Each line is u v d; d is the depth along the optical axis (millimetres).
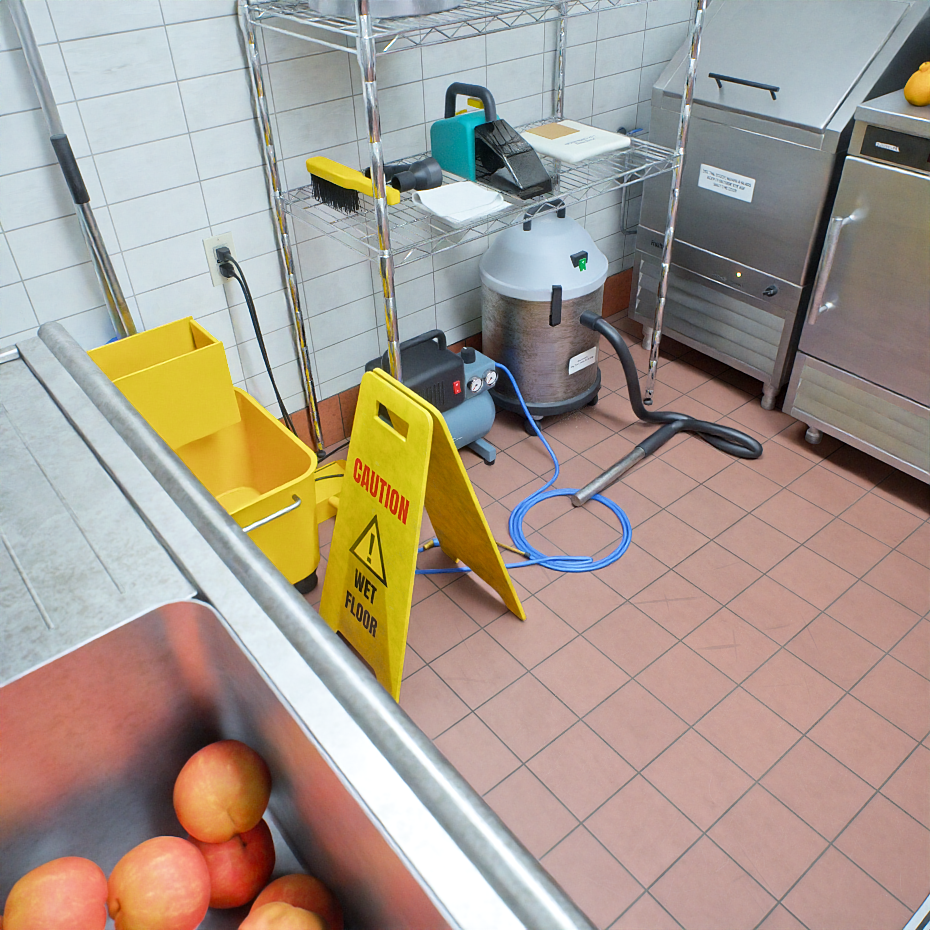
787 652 1722
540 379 2216
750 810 1452
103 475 822
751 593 1853
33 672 622
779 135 1991
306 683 603
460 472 1476
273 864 758
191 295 1860
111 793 730
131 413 865
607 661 1716
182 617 683
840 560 1927
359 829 557
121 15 1511
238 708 743
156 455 806
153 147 1657
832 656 1710
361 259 2112
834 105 1897
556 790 1492
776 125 1987
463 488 1524
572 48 2228
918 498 2091
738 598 1843
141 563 722
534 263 2051
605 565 1926
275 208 1848
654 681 1673
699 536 2003
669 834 1422
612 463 2235
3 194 1526
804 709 1612
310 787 633
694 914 1318
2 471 831
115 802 738
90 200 1628
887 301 1855
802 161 1972
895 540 1974
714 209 2224
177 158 1697
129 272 1745
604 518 2063
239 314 1962
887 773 1500
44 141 1528
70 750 679
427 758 539
